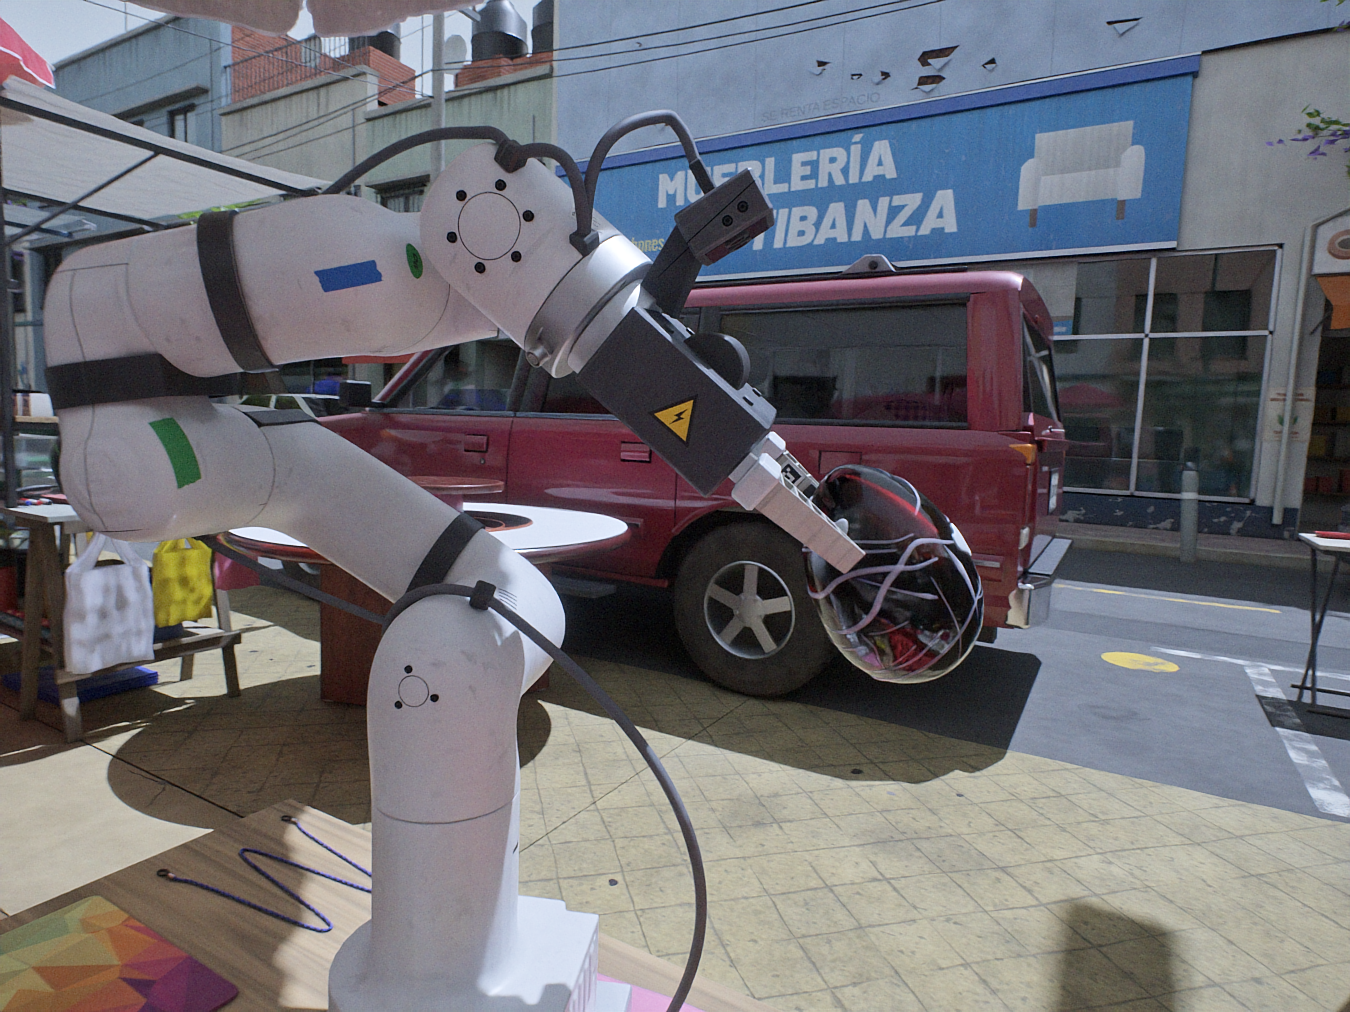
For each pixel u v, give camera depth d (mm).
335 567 2971
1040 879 1980
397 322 414
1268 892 1960
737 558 3236
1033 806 2376
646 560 3443
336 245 376
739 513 3345
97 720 2769
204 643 2943
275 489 490
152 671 3158
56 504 2707
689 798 2346
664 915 1778
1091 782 2560
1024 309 2915
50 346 409
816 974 1602
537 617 472
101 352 407
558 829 2138
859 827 2210
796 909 1818
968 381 2793
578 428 3592
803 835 2154
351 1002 408
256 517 491
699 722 2959
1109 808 2381
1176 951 1717
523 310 376
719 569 3284
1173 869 2050
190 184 3369
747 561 3215
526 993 419
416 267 414
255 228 386
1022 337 2802
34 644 2703
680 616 3386
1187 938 1764
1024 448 2667
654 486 3376
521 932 466
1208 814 2366
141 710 2876
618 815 2228
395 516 529
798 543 3114
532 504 3729
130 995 529
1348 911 1891
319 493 522
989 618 2766
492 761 409
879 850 2091
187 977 548
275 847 722
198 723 2775
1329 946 1754
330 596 518
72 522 2464
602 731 2837
